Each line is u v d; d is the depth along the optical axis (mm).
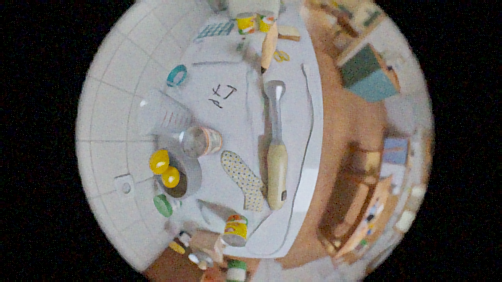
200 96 308
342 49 1274
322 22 1318
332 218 1154
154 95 254
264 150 302
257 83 309
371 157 745
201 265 100
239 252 284
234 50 296
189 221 291
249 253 284
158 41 156
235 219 260
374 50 341
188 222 291
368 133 1207
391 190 341
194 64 313
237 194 297
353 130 1208
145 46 115
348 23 598
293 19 327
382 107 1231
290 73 311
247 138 303
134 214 111
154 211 222
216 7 325
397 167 595
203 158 301
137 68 131
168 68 279
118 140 117
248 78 310
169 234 247
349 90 1203
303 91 309
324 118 1213
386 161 964
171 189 259
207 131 216
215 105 307
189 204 295
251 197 290
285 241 288
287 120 305
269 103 307
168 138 303
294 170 300
